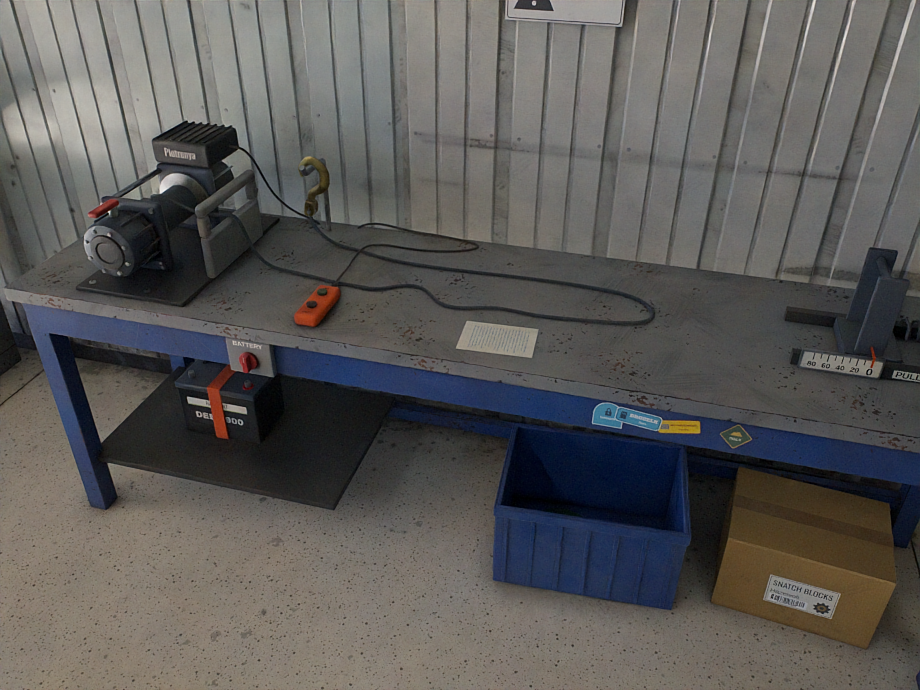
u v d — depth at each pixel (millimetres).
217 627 2154
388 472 2669
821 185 2090
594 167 2228
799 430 1664
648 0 1968
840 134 2014
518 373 1779
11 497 2559
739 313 1997
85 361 3198
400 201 2455
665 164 2170
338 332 1907
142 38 2393
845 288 2109
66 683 2014
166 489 2593
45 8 2424
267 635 2134
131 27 2381
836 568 2016
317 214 2560
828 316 1932
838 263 2187
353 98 2310
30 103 2624
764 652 2104
